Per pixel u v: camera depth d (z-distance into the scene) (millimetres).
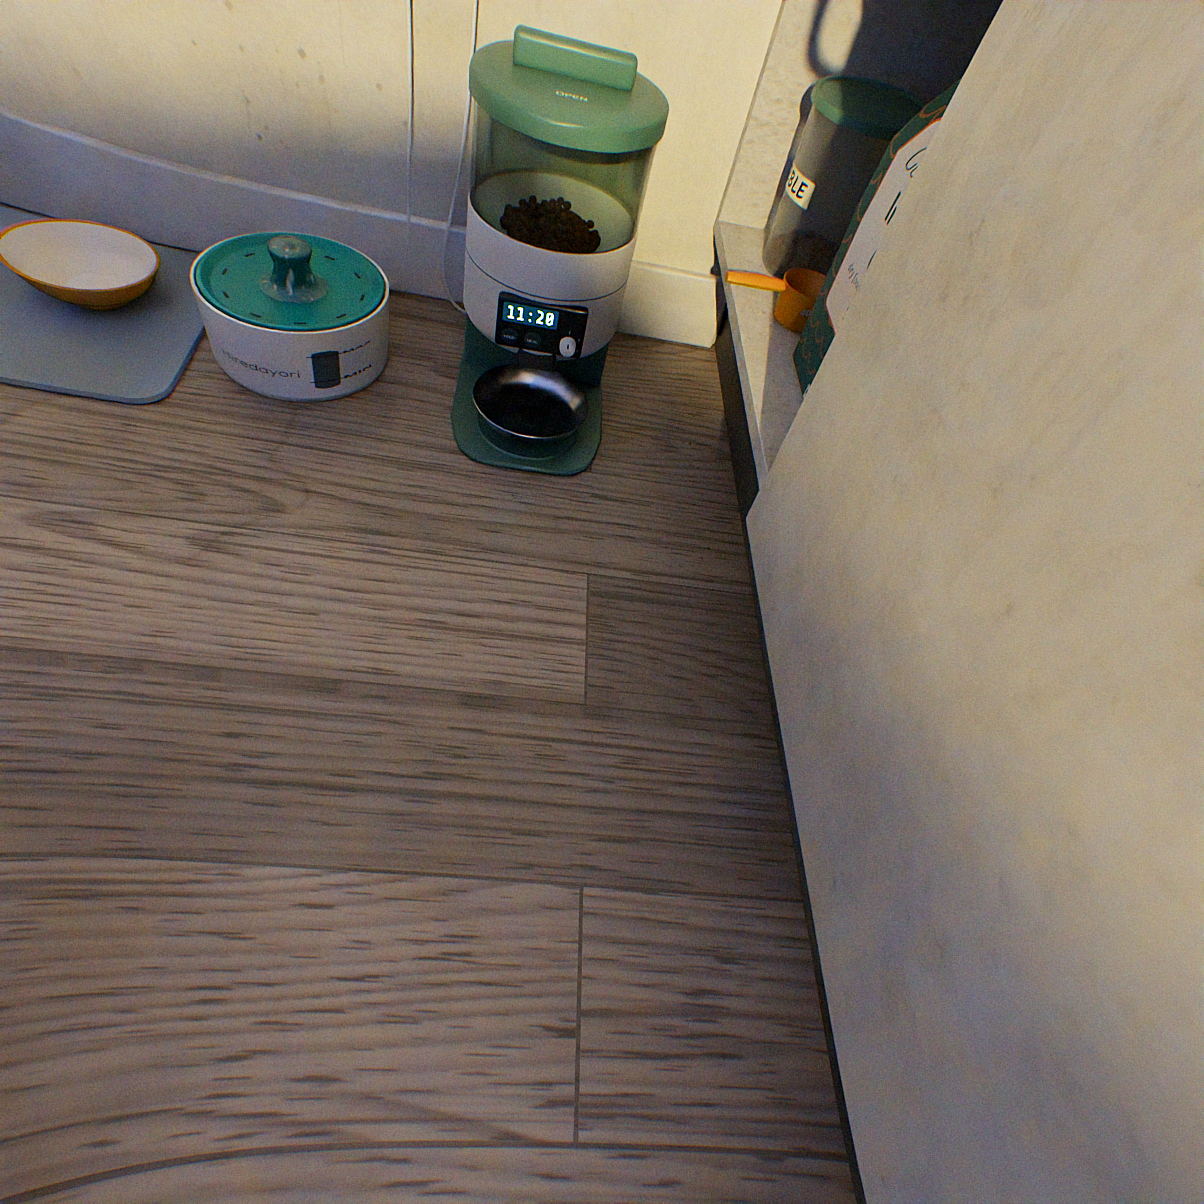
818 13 758
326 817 547
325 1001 477
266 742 574
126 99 844
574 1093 472
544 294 756
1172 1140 217
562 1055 483
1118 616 239
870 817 366
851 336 456
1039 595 273
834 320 646
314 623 647
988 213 336
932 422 356
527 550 745
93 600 621
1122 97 277
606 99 671
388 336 918
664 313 1000
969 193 353
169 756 554
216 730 572
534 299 761
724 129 847
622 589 737
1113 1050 229
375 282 830
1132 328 251
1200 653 213
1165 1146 219
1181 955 212
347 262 851
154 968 473
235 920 496
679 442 899
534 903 537
